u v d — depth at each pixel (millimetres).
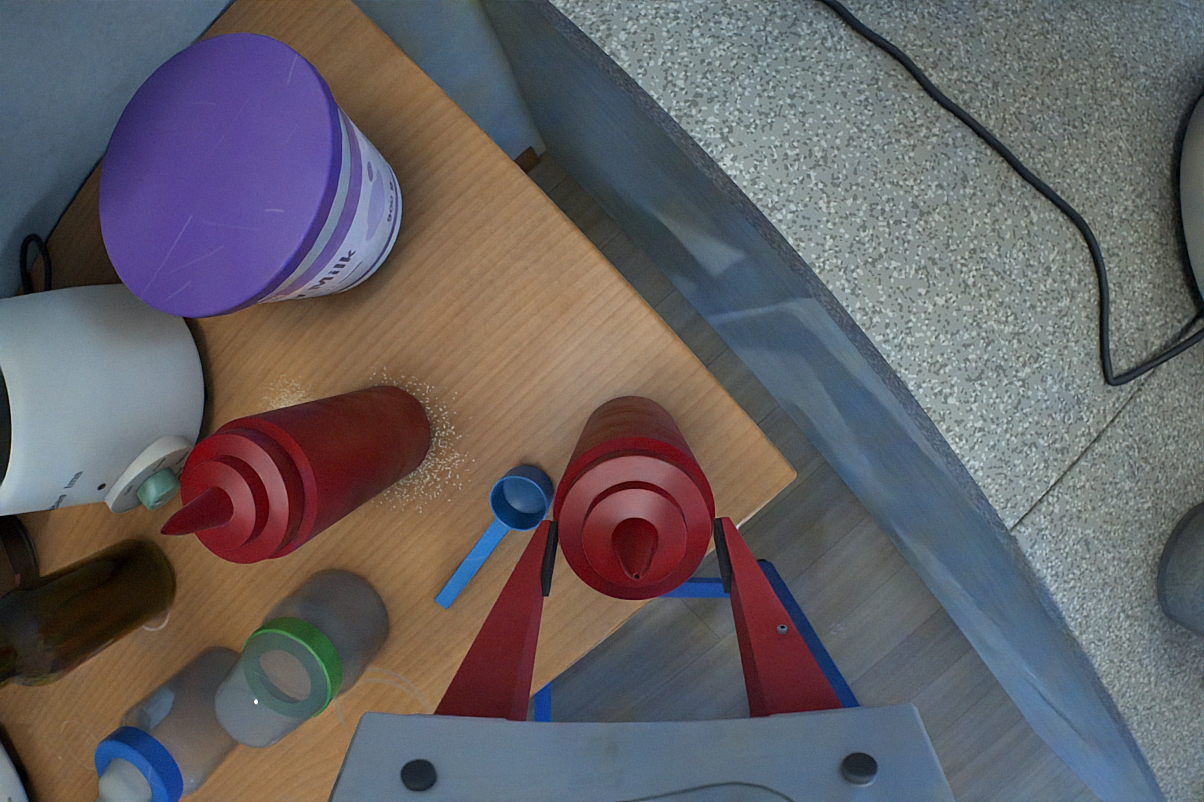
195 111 222
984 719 1378
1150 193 338
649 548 182
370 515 383
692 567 210
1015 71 330
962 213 344
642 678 1359
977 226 345
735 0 328
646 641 1346
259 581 391
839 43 331
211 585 392
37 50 253
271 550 211
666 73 336
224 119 223
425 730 107
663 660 1352
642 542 182
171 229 230
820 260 350
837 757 99
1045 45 326
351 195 264
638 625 1341
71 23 259
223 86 221
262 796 418
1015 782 1409
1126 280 347
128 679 406
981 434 363
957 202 344
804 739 103
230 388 373
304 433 232
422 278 363
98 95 323
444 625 393
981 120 336
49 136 311
